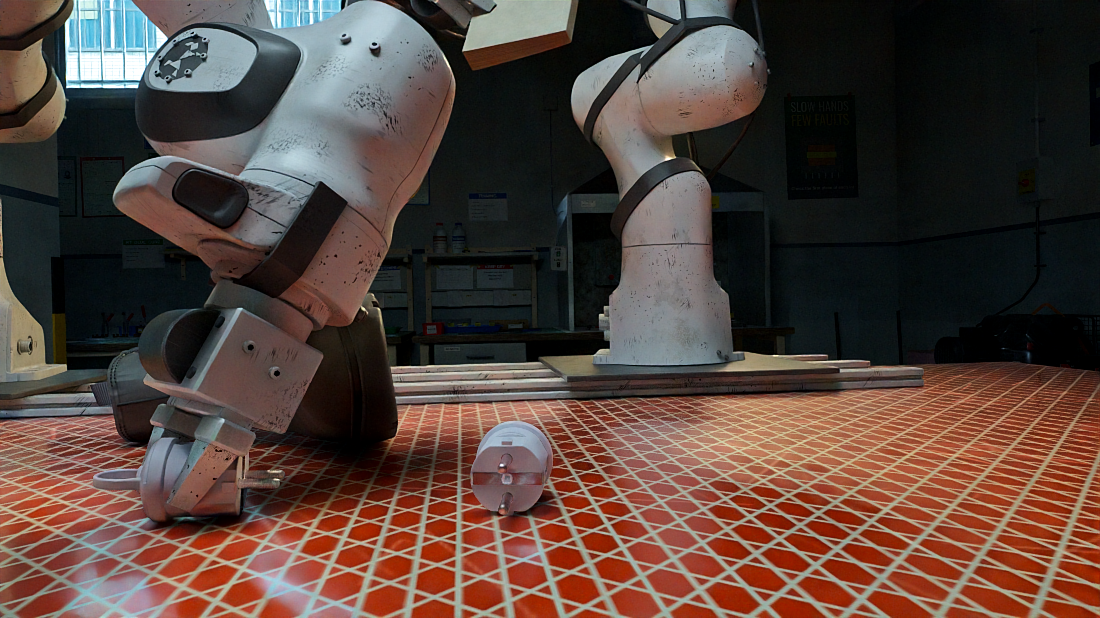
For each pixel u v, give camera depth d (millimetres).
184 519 381
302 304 393
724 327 932
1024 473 441
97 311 4175
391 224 430
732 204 3770
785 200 4451
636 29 4124
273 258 370
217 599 275
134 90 4237
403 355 4219
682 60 871
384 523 367
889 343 4506
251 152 418
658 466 479
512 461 373
